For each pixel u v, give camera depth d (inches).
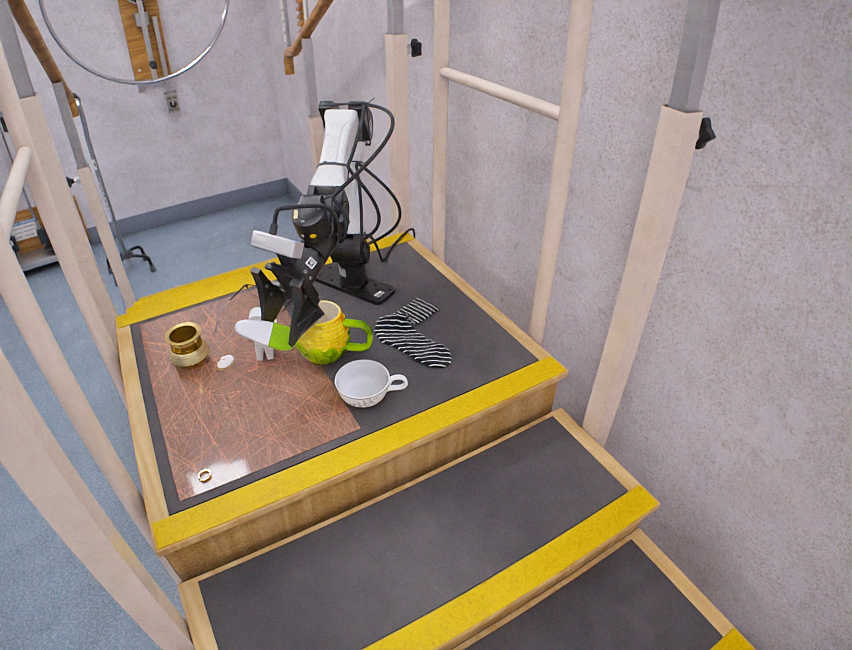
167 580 50.29
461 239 61.35
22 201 94.99
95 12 84.58
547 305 41.73
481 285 60.63
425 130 60.61
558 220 37.06
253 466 33.17
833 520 29.47
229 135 110.19
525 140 45.99
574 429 40.69
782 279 28.99
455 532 33.77
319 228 33.99
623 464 47.61
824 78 23.06
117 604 47.86
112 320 48.74
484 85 39.02
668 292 37.31
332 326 38.57
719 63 28.04
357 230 44.59
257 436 35.15
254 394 38.30
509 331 44.10
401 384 38.27
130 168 103.17
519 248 52.00
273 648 27.76
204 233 109.27
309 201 34.11
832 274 26.07
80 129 94.12
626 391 44.50
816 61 23.10
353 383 38.72
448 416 36.59
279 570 31.64
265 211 116.85
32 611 46.38
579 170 41.43
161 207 110.91
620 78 34.82
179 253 102.81
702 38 22.81
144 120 99.62
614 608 32.95
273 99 110.73
